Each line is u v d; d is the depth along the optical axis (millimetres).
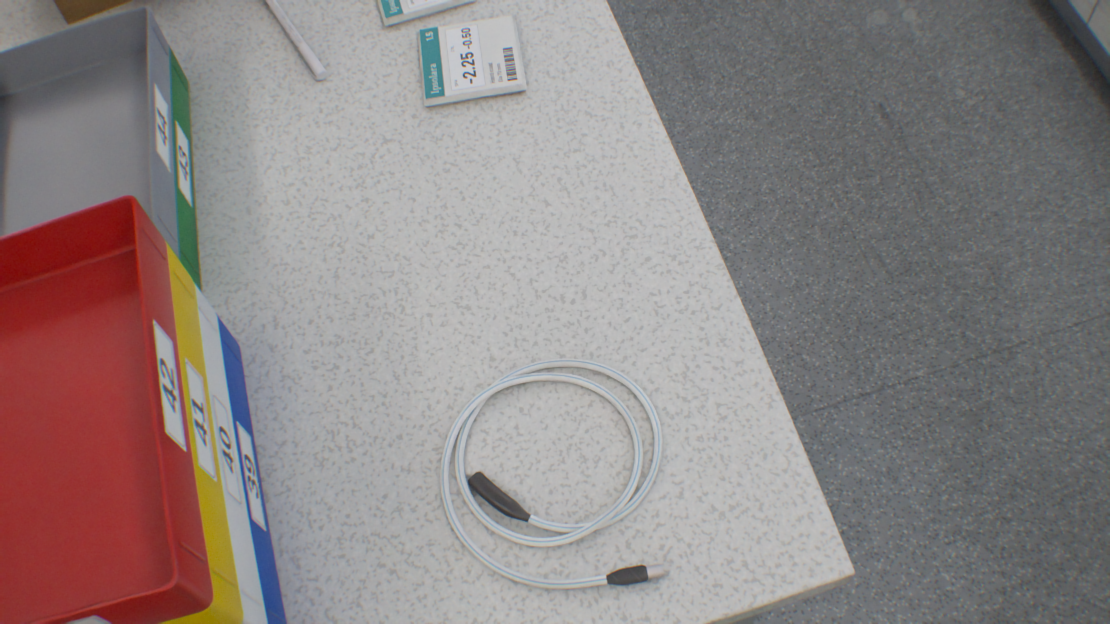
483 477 660
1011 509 1495
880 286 1693
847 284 1699
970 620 1420
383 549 651
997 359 1615
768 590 623
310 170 801
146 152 757
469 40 843
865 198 1779
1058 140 1817
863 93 1893
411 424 692
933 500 1512
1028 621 1411
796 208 1777
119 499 524
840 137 1846
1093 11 1766
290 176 800
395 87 837
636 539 644
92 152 762
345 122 822
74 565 508
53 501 526
